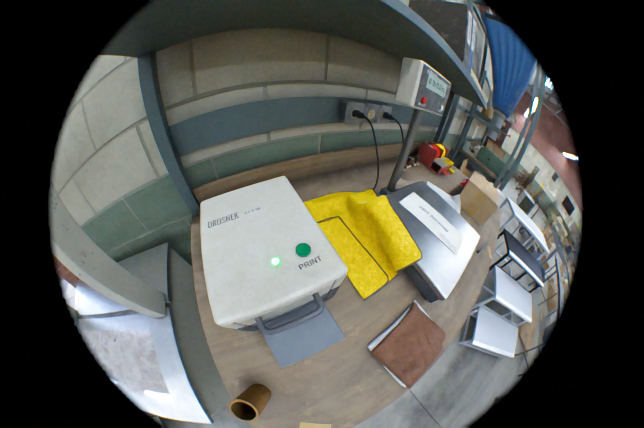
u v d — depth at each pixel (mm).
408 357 214
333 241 434
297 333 211
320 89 452
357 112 476
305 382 193
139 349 141
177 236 537
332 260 220
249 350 231
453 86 474
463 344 638
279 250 226
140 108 197
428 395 411
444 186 697
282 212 276
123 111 159
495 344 407
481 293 965
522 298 463
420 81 221
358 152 677
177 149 326
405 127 785
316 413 136
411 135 379
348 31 239
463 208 579
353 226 480
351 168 710
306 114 466
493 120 650
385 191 533
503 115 536
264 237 239
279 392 170
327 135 603
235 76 307
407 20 107
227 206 277
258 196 300
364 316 302
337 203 540
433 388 447
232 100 353
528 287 737
